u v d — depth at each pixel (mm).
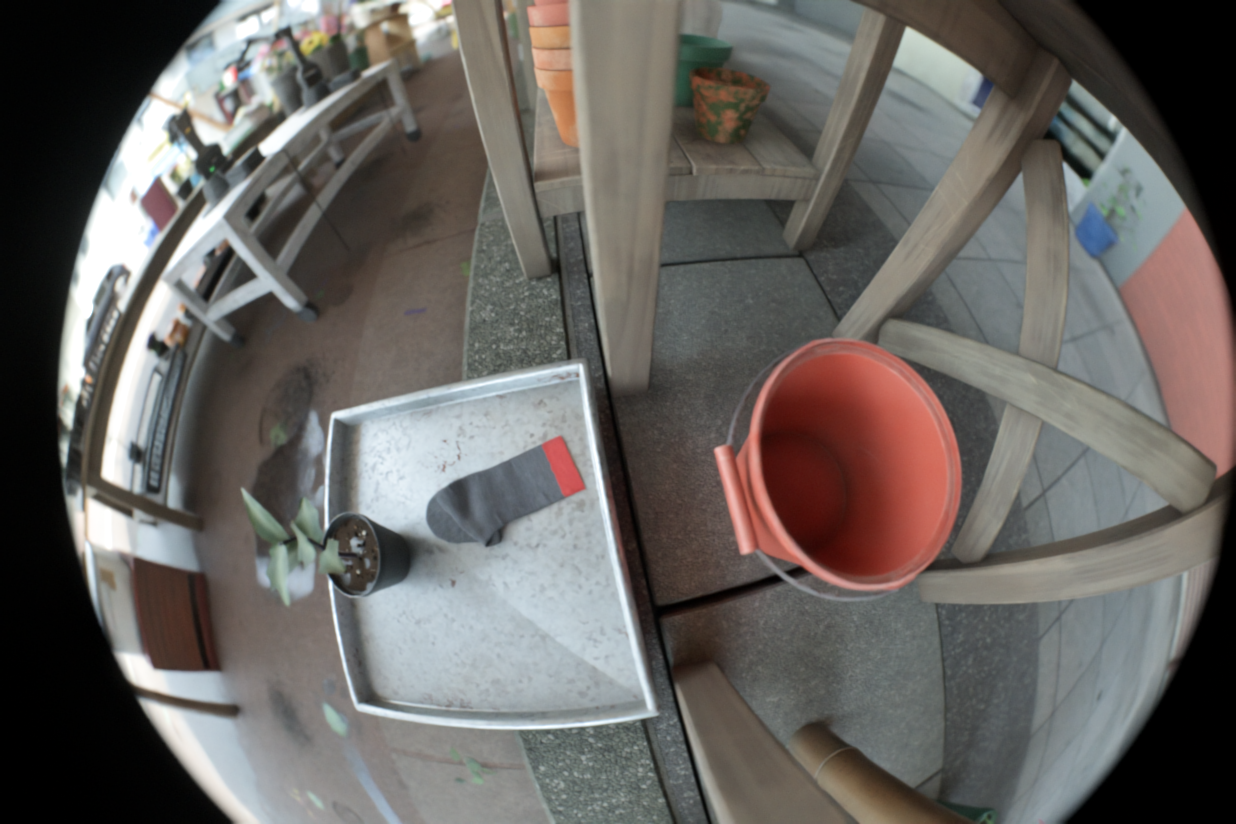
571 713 271
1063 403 173
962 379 305
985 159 178
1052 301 175
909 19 85
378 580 258
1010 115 124
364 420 394
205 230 279
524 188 391
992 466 276
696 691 261
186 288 363
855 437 394
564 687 293
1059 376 175
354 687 236
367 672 267
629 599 312
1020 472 236
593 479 385
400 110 881
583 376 402
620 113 145
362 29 878
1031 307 202
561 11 220
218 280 592
